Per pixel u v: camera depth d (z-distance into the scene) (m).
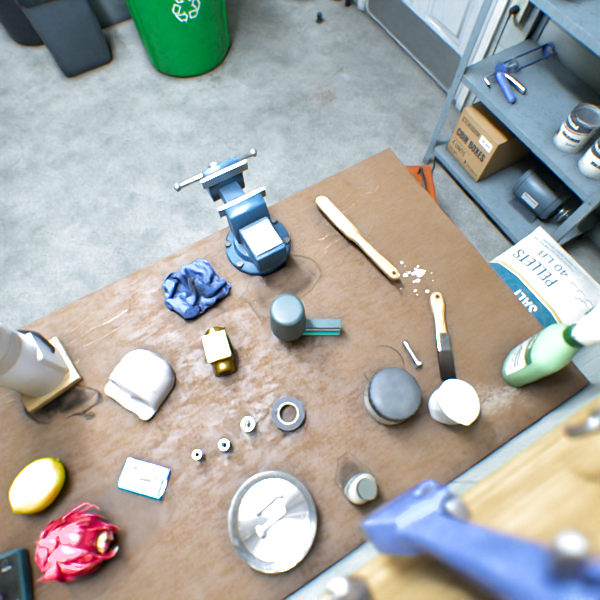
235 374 0.837
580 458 0.407
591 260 1.931
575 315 1.426
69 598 0.689
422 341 0.862
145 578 0.700
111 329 0.875
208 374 0.837
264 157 2.180
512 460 0.553
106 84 2.396
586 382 0.828
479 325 0.876
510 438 0.787
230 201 0.915
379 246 0.952
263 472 0.726
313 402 0.814
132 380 0.776
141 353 0.803
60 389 0.807
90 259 1.944
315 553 0.713
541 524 0.324
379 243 0.955
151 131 2.254
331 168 2.149
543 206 1.771
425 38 2.296
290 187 2.103
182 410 0.809
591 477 0.350
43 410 0.808
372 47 2.510
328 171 2.142
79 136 2.242
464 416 0.730
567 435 0.319
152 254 1.953
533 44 1.748
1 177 2.135
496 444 0.782
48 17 2.109
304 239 0.960
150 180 2.124
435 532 0.282
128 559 0.711
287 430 0.777
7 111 2.316
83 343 0.863
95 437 0.790
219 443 0.759
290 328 0.763
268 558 0.700
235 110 2.312
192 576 0.701
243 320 0.882
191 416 0.804
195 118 2.290
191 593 0.691
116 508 0.742
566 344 0.671
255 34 2.561
